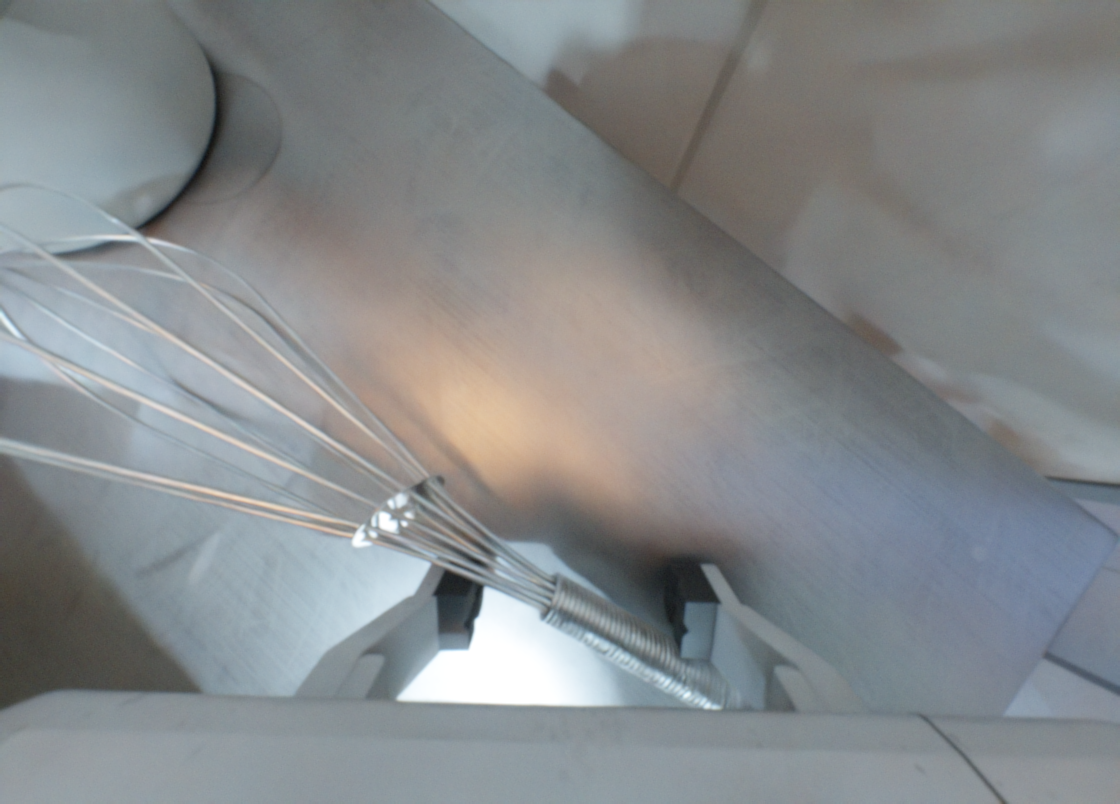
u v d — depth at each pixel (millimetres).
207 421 117
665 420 116
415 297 121
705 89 110
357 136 128
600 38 121
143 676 108
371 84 131
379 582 111
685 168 140
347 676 66
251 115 130
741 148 117
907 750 50
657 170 151
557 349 119
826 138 98
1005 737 52
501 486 114
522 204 125
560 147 128
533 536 112
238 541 112
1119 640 728
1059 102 67
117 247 124
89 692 56
